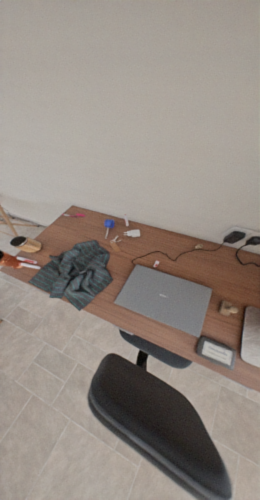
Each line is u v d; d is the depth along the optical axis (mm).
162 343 464
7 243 1649
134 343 719
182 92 235
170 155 343
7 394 957
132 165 413
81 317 1186
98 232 727
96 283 581
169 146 324
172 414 378
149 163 386
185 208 508
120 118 306
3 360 1058
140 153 367
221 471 290
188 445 310
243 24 164
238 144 274
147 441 296
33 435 854
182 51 197
